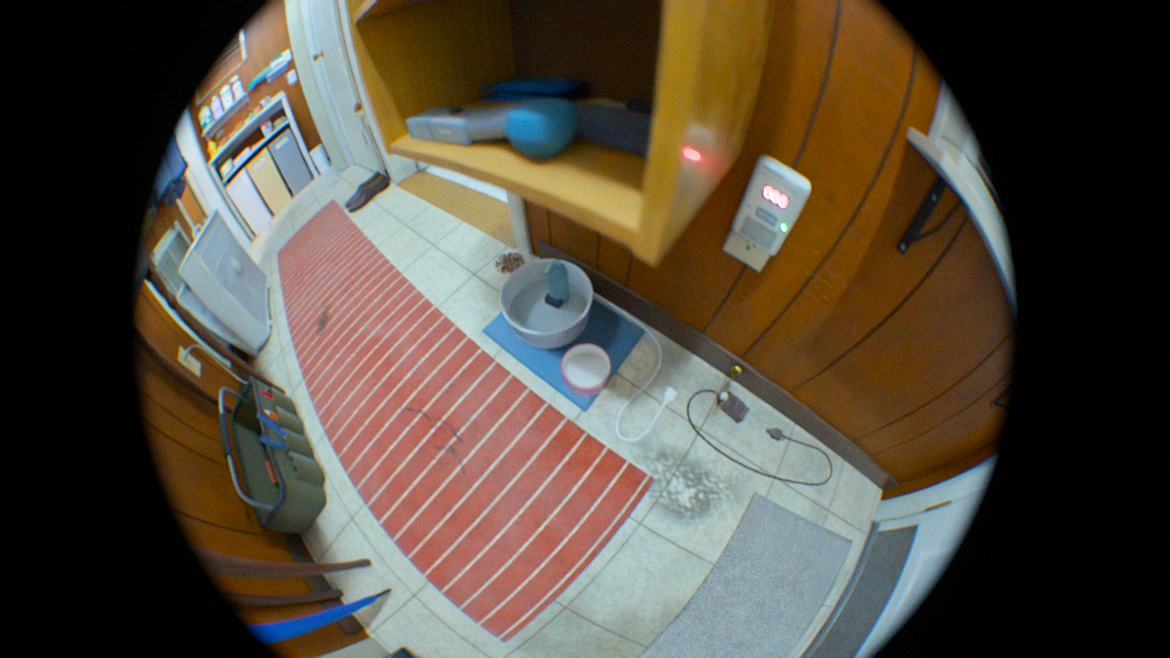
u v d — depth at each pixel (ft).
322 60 2.019
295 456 1.271
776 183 0.786
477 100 1.128
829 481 1.408
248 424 1.336
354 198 3.440
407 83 0.779
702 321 1.810
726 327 1.689
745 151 0.888
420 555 1.287
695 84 0.246
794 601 0.898
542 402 1.891
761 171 0.798
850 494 1.288
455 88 0.983
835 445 1.469
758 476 1.549
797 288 1.137
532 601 1.175
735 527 1.380
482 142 0.782
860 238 0.720
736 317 1.573
